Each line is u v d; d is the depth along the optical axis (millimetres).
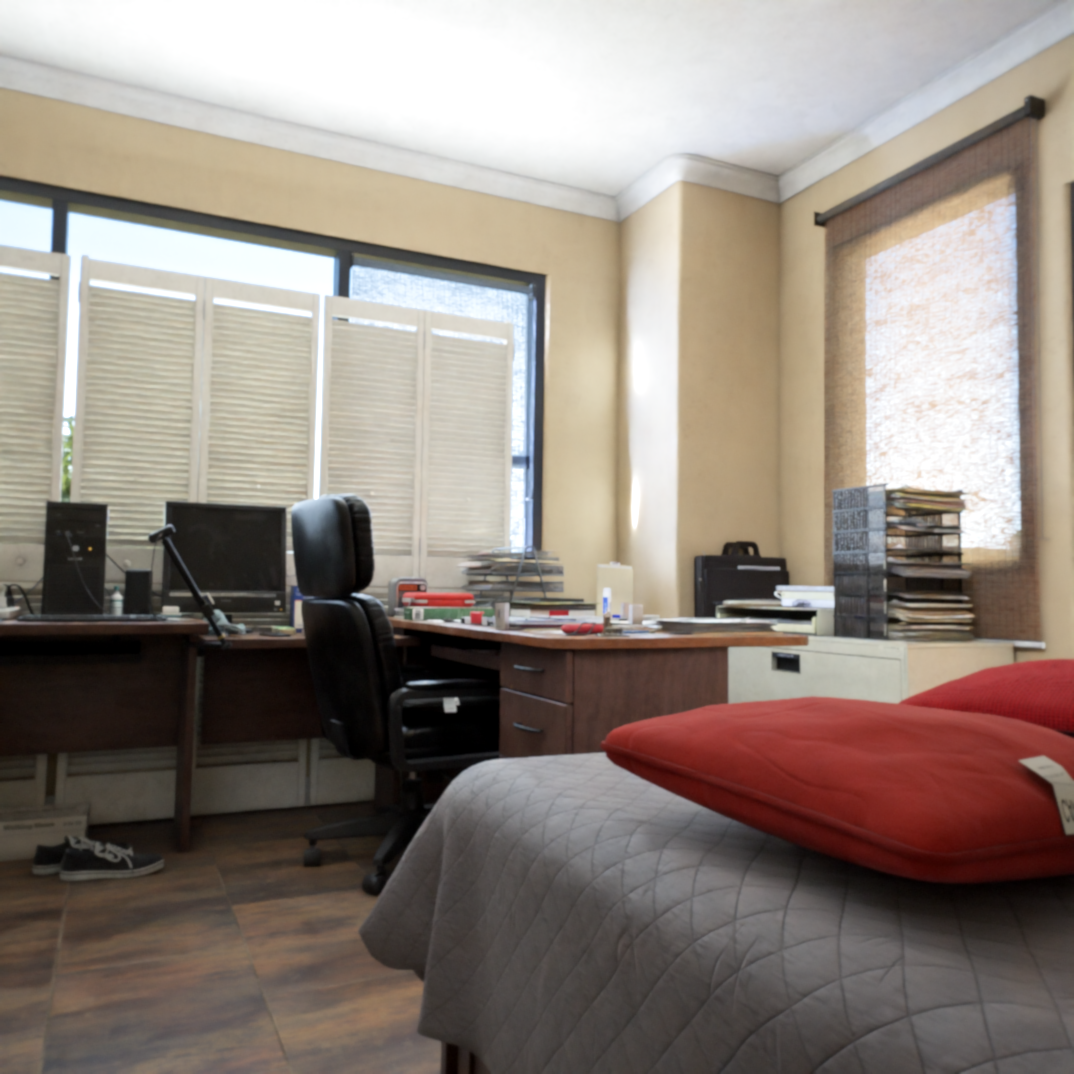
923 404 3293
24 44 3153
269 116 3586
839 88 3333
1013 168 3010
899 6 2875
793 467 3947
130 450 3326
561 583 3653
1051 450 2866
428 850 1349
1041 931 698
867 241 3630
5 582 3136
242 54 3178
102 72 3309
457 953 1215
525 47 3107
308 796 3548
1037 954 652
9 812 2936
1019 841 709
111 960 2080
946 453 3192
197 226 3547
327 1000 1888
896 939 658
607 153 3838
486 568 3591
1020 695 1133
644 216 4126
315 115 3572
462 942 1214
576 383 4183
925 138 3372
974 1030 546
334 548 2589
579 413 4182
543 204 4149
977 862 679
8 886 2585
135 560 3310
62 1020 1795
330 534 2599
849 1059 594
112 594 3283
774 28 2988
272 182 3646
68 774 3239
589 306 4233
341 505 2565
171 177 3487
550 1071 979
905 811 689
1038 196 2946
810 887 781
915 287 3353
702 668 2293
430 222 3921
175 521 3226
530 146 3787
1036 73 2974
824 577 3708
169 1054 1667
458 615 3275
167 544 2659
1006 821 705
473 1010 1185
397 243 3853
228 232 3600
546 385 4123
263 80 3336
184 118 3501
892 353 3437
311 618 2792
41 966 2046
